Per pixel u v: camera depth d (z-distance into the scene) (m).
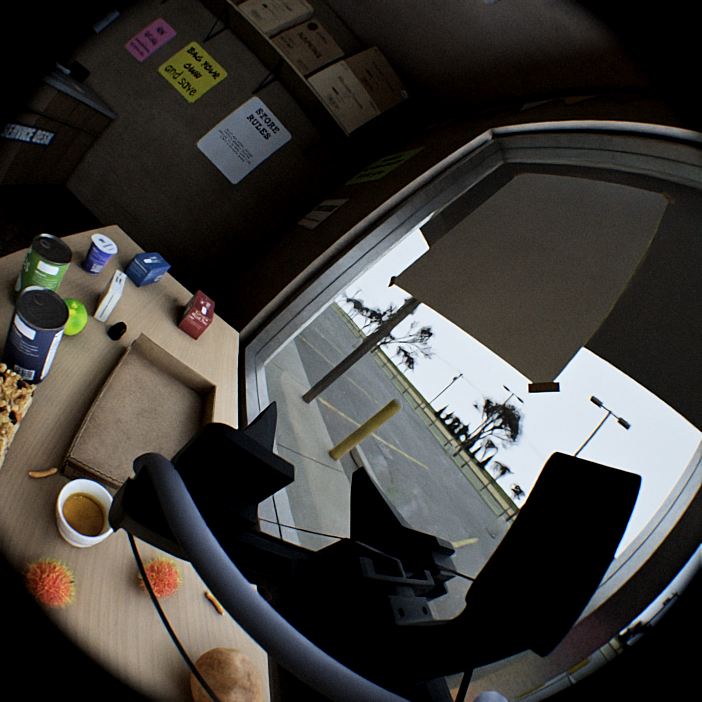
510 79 1.020
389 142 2.213
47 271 0.201
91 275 0.389
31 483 0.115
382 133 2.141
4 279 0.169
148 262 0.539
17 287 0.177
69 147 0.935
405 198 1.023
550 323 0.397
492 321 0.484
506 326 0.456
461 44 1.008
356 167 2.255
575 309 0.375
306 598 0.054
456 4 0.708
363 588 0.058
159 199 1.736
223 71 1.347
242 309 1.263
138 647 0.085
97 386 0.283
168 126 1.438
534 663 0.097
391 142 2.218
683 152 0.247
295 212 2.289
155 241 1.896
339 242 1.025
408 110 2.066
